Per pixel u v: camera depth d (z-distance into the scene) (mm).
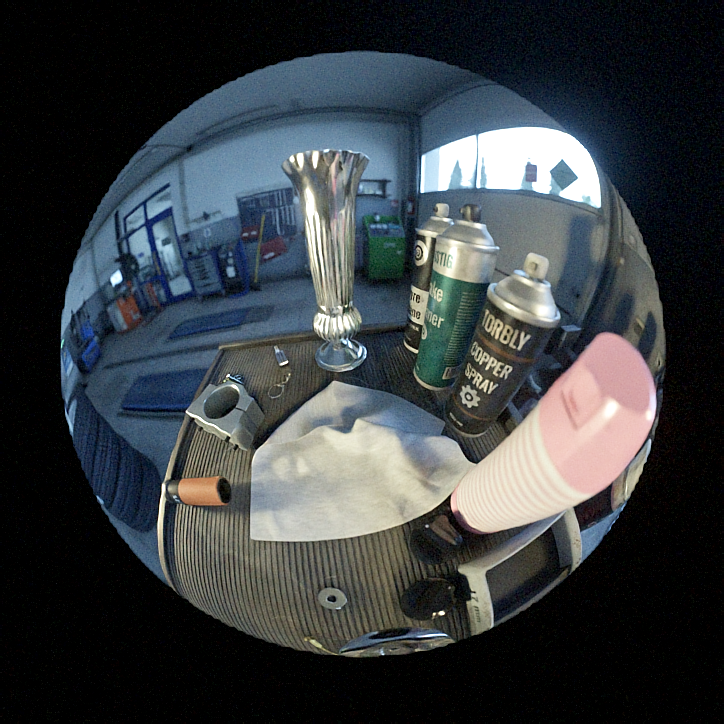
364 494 164
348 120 1968
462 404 191
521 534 100
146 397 1326
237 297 3222
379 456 194
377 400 255
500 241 1447
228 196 2477
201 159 1757
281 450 197
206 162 1851
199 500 123
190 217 2458
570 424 51
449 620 50
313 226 183
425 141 1938
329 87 1023
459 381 195
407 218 3374
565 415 55
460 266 161
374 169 2688
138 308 3035
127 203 1374
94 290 1917
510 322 120
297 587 90
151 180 1439
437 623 51
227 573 84
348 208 177
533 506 63
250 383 282
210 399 211
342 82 914
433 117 1460
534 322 108
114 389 1355
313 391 272
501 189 1185
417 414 236
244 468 181
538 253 1078
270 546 120
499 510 87
